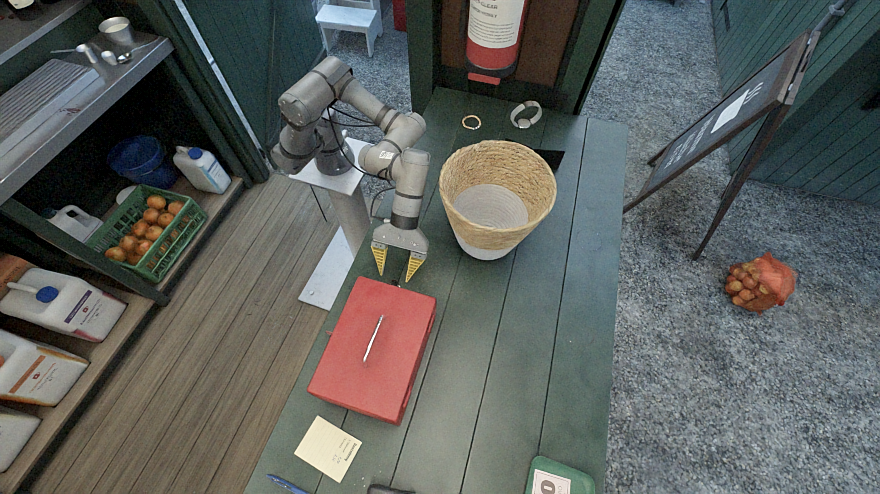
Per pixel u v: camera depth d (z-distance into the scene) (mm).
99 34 1468
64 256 1849
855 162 1989
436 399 784
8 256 1479
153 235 1767
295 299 1844
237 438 1535
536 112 1233
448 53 1234
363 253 959
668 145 2154
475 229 752
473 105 1248
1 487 1360
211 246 1992
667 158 2001
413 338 758
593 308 889
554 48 1120
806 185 2183
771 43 2221
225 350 1715
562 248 972
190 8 1460
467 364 821
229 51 1706
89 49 1341
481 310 884
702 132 1780
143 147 2012
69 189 1828
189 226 1889
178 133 2159
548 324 869
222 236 2024
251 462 1492
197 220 1896
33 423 1437
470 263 947
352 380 716
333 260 1940
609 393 793
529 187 888
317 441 739
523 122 1194
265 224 2065
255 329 1766
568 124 1206
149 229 1773
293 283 1887
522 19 965
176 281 1877
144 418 1570
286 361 1693
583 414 772
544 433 754
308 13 2311
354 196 1332
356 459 728
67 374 1498
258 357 1700
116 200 1892
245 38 1794
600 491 705
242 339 1741
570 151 1146
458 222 774
